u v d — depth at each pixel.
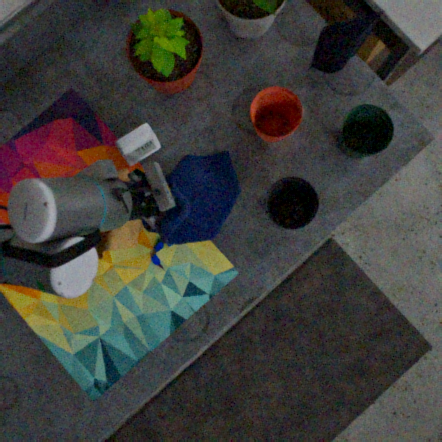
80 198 0.781
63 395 1.121
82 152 1.171
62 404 1.119
